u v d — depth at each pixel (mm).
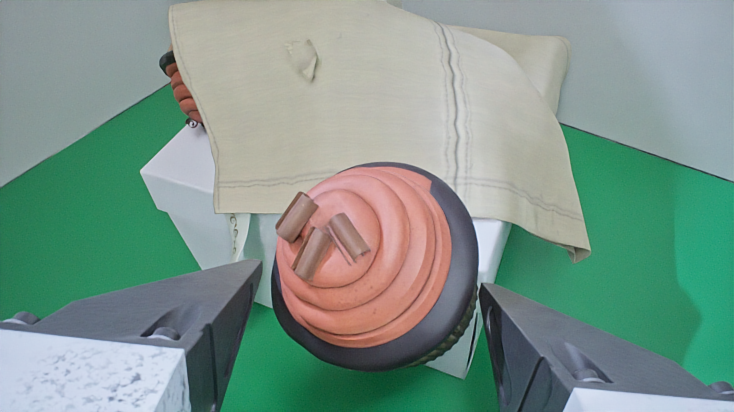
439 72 235
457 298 121
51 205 437
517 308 126
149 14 511
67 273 380
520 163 236
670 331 301
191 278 123
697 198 372
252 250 280
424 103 231
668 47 348
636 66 372
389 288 116
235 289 118
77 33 461
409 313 119
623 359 100
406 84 232
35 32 432
